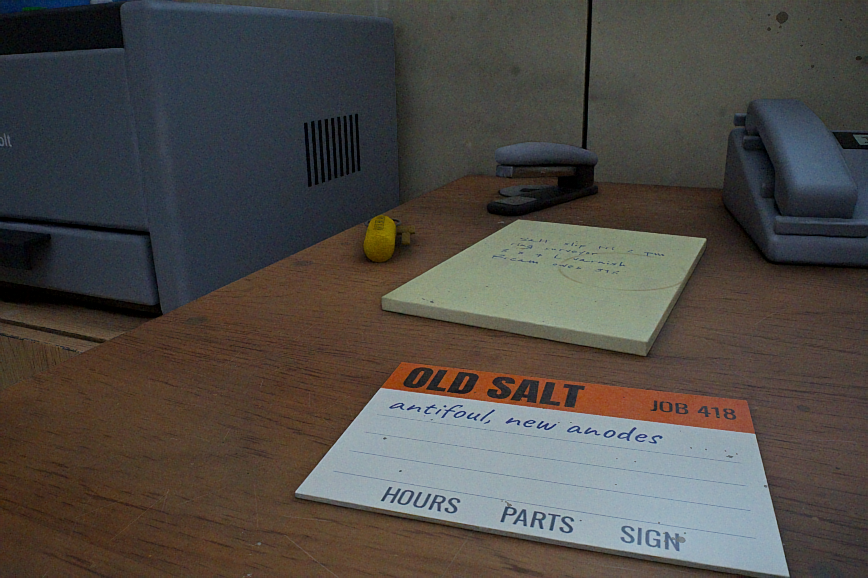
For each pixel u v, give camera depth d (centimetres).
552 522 20.7
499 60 77.5
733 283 42.3
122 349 34.3
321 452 25.1
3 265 54.5
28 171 54.1
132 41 46.1
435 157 84.2
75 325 53.9
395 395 28.7
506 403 27.9
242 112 55.1
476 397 28.4
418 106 83.0
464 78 79.8
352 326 36.8
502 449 24.7
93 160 50.8
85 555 19.8
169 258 50.6
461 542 20.3
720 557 19.0
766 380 29.7
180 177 49.5
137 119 47.9
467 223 58.6
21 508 21.9
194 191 51.0
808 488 22.2
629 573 18.8
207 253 53.1
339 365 32.2
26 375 53.3
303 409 28.2
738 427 25.7
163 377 31.2
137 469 24.1
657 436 25.2
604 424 26.1
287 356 33.2
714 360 31.8
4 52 51.6
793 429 25.8
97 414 27.9
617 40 71.9
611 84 73.5
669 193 69.6
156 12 45.6
